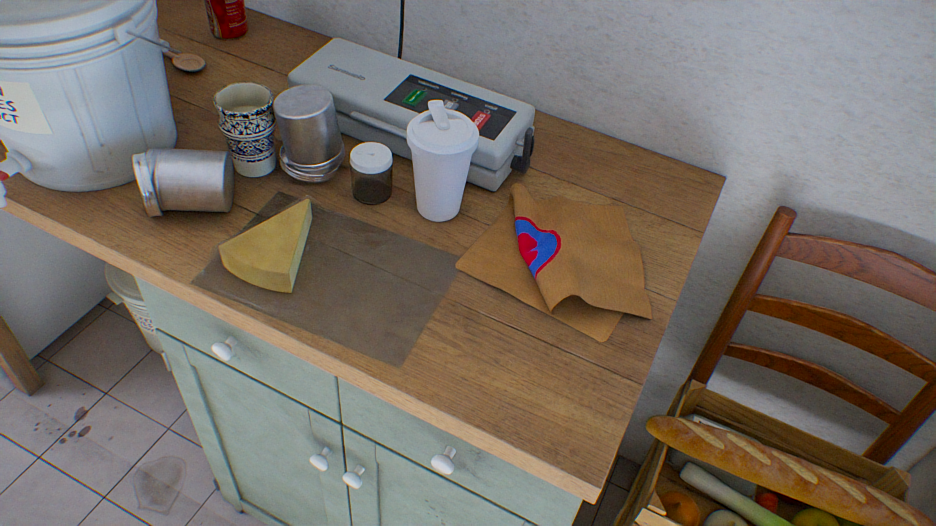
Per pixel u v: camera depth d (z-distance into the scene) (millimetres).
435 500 1032
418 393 809
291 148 991
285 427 1117
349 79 1085
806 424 1414
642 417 1642
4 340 1621
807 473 1097
